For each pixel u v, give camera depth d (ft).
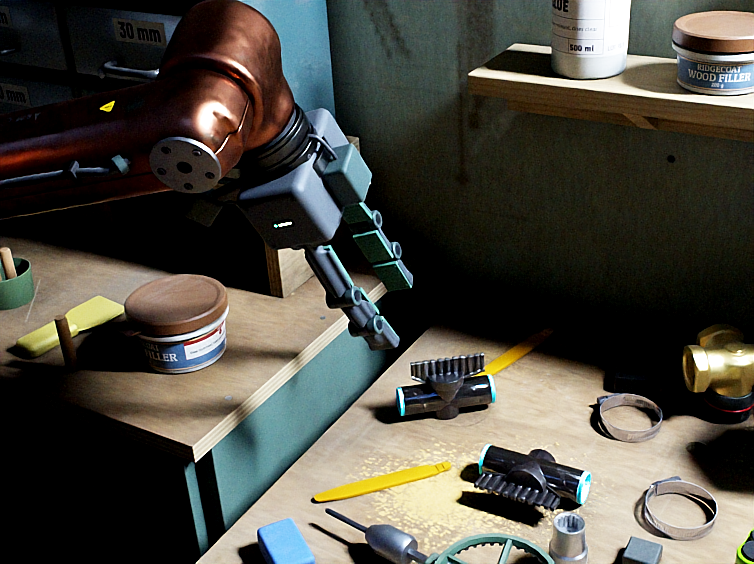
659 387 3.273
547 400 3.245
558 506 2.806
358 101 3.797
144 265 3.884
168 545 3.248
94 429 3.167
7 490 3.647
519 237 3.698
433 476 2.948
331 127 2.557
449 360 3.123
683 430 3.071
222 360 3.259
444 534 2.734
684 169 3.257
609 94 2.880
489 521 2.769
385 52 3.640
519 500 2.735
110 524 3.378
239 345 3.334
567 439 3.064
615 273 3.558
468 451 3.040
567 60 2.959
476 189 3.701
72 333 3.413
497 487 2.775
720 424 3.087
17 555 3.840
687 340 3.529
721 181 3.211
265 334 3.386
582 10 2.866
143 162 2.120
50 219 4.294
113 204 4.090
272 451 3.296
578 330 3.605
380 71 3.687
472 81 3.088
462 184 3.723
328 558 2.680
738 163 3.157
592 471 2.928
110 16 3.418
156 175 2.138
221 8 2.267
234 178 3.458
